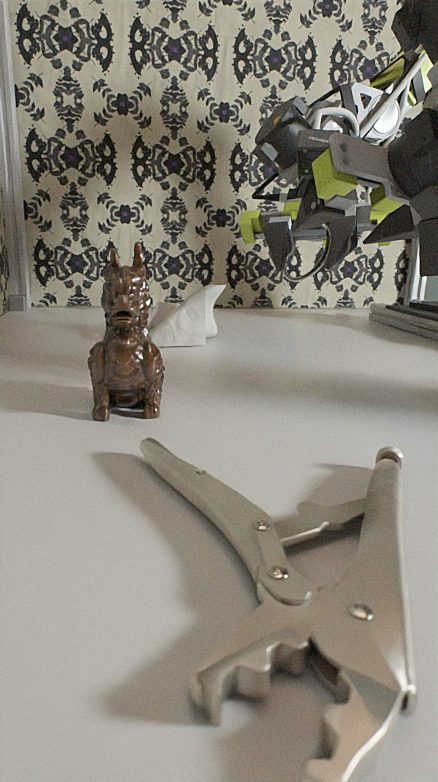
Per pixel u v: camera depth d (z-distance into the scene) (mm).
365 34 922
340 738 120
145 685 146
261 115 929
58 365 517
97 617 172
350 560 207
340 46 920
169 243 965
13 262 897
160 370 391
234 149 938
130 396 379
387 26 925
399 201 388
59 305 960
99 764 123
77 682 146
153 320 635
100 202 922
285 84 922
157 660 155
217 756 126
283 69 914
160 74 880
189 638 164
